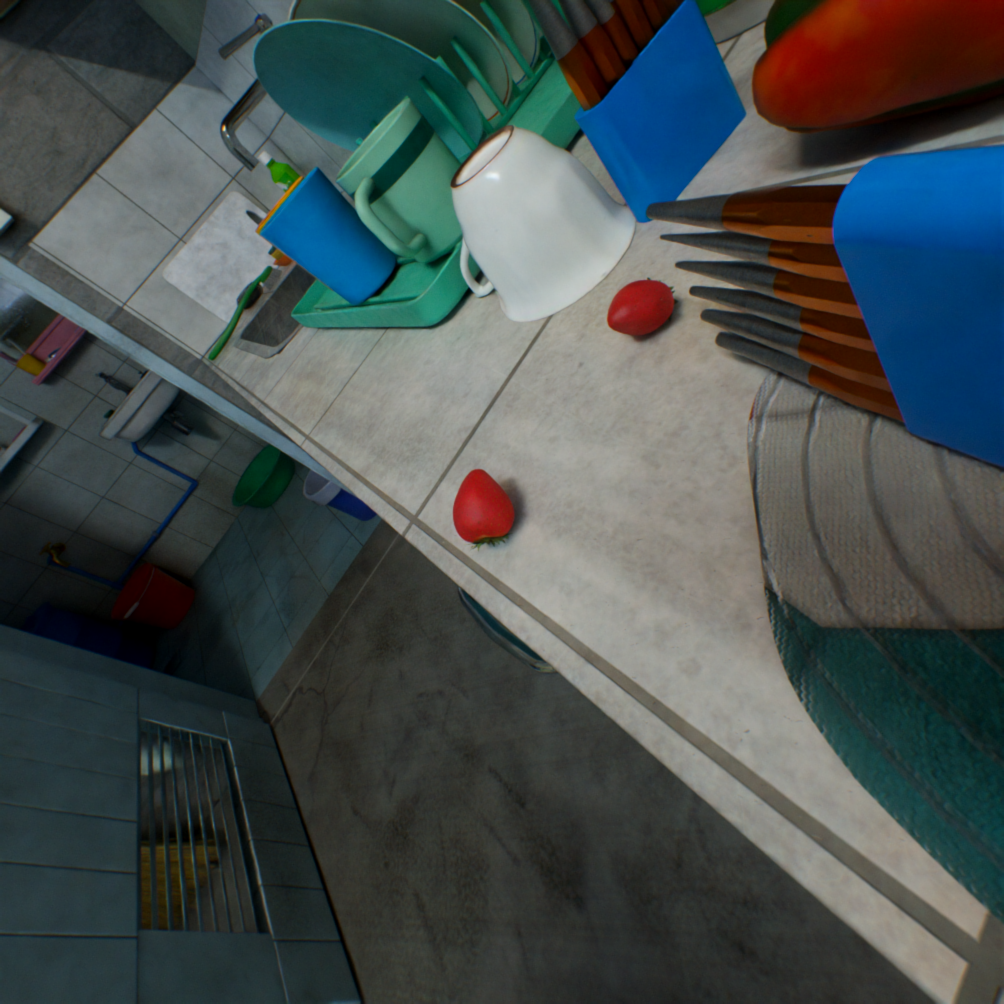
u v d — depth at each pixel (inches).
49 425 90.02
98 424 93.73
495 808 36.78
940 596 4.01
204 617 91.08
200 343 48.94
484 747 40.09
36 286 42.15
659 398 7.28
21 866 30.03
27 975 25.61
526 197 9.36
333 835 45.03
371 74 19.27
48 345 87.63
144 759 53.47
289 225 16.63
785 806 4.00
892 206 2.97
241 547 98.30
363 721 50.44
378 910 38.32
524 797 35.85
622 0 8.39
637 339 8.32
